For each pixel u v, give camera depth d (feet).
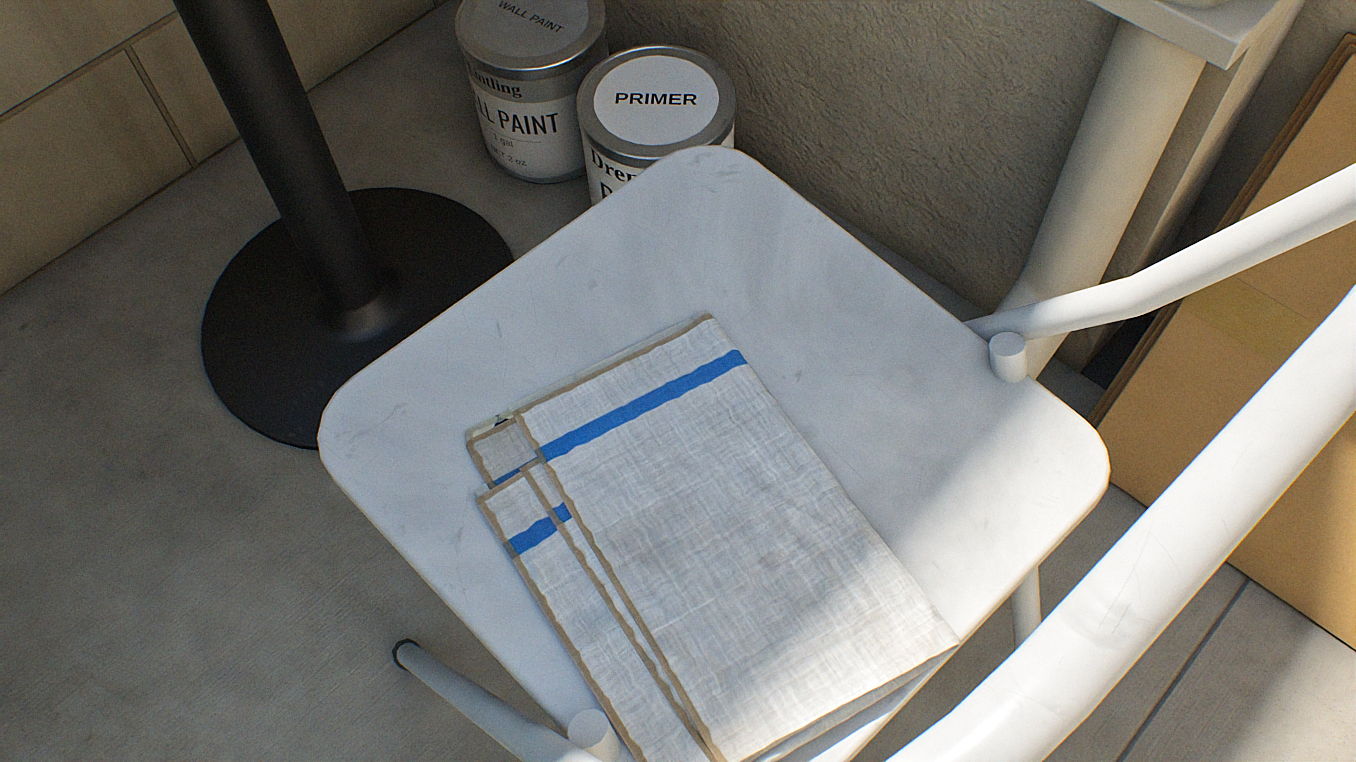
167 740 3.434
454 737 3.412
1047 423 2.229
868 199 4.246
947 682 3.455
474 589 2.080
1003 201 3.729
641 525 2.107
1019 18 3.191
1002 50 3.312
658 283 2.443
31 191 4.194
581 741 1.858
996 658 3.490
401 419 2.280
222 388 4.075
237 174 4.673
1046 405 2.251
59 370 4.175
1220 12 2.511
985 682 0.895
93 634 3.622
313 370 4.073
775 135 4.402
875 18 3.596
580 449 2.197
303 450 3.961
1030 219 3.694
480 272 4.308
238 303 4.265
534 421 2.249
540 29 4.171
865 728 1.923
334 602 3.655
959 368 2.303
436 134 4.760
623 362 2.319
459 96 4.877
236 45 3.037
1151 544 0.924
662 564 2.064
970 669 3.474
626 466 2.174
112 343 4.233
